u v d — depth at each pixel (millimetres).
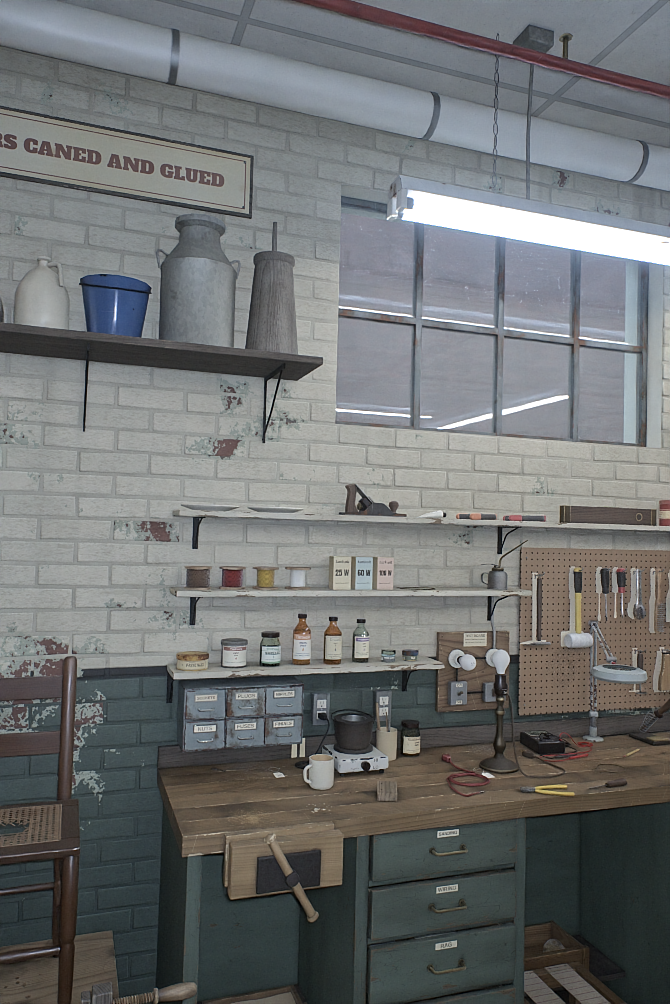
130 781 2541
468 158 3040
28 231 2487
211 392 2672
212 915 2573
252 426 2714
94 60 2366
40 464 2478
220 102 2710
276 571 2729
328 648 2660
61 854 1902
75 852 1912
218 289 2424
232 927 2594
